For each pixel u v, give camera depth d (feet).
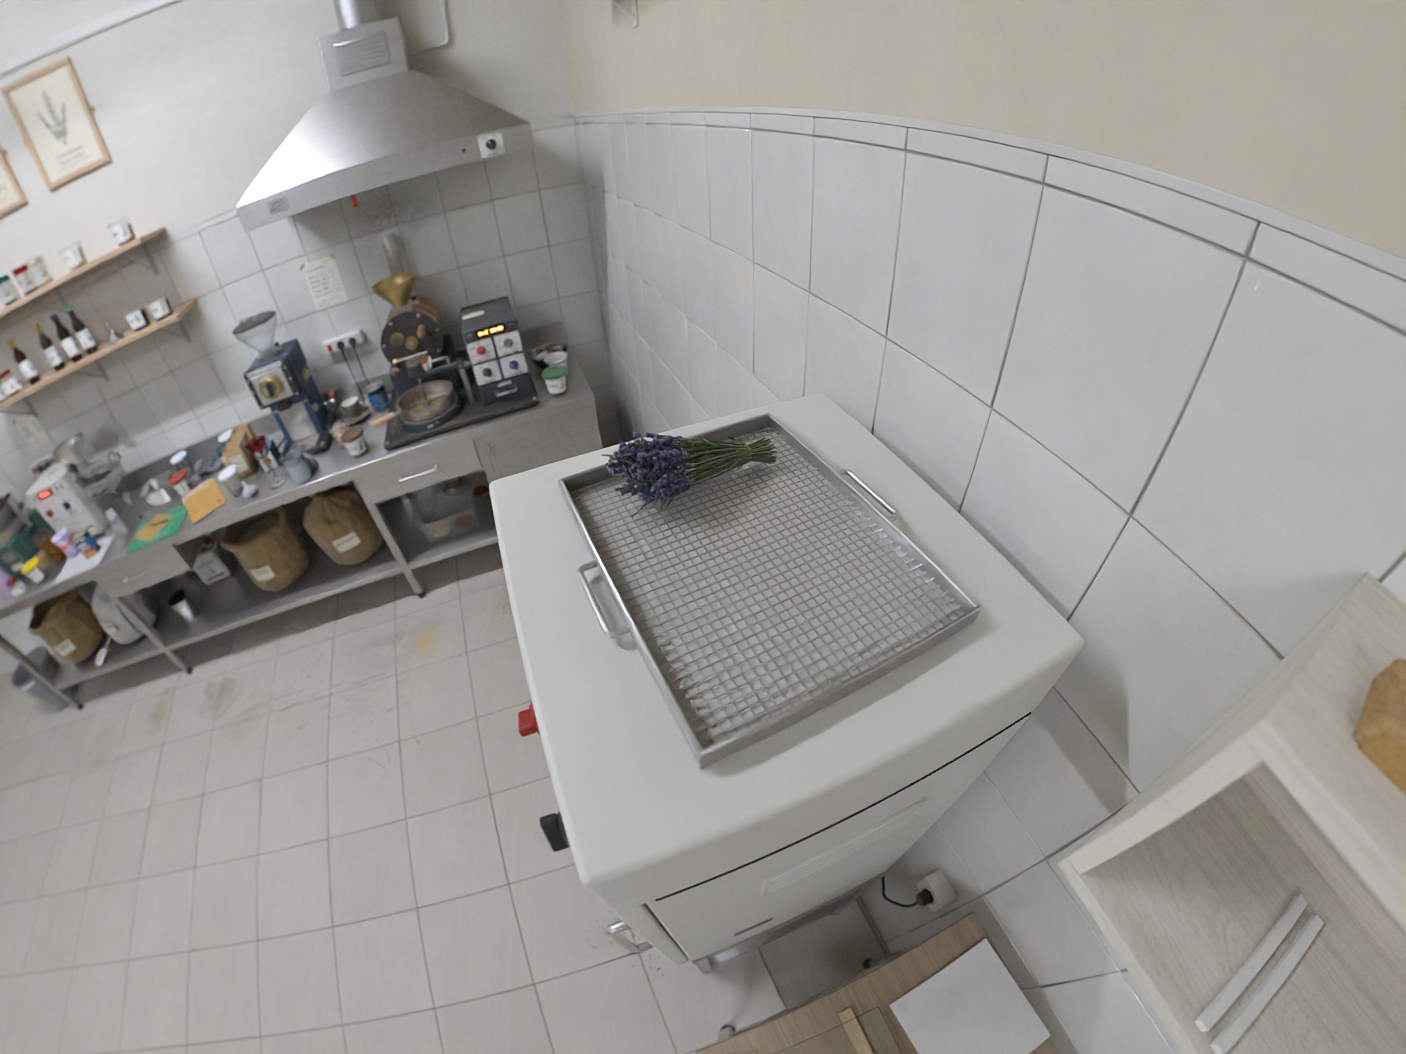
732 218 3.294
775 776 1.278
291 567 7.325
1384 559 0.702
